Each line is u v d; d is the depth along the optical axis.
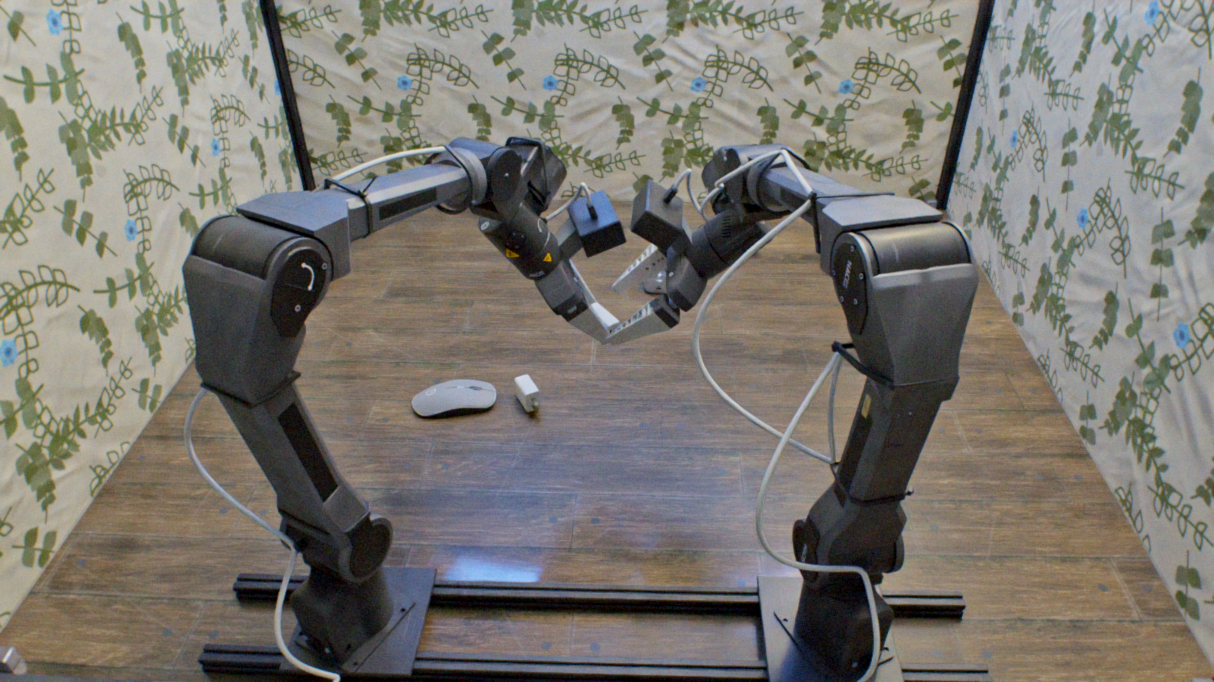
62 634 0.859
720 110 1.535
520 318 1.323
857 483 0.671
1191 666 0.827
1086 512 0.994
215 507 1.003
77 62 0.966
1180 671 0.823
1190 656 0.836
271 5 1.430
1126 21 0.999
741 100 1.523
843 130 1.550
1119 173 1.015
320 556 0.752
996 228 1.380
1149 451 0.944
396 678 0.820
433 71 1.508
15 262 0.876
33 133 0.898
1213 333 0.838
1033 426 1.118
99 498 1.014
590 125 1.560
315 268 0.605
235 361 0.593
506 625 0.872
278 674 0.825
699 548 0.954
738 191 0.833
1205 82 0.853
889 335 0.579
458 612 0.885
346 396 1.170
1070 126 1.136
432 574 0.892
